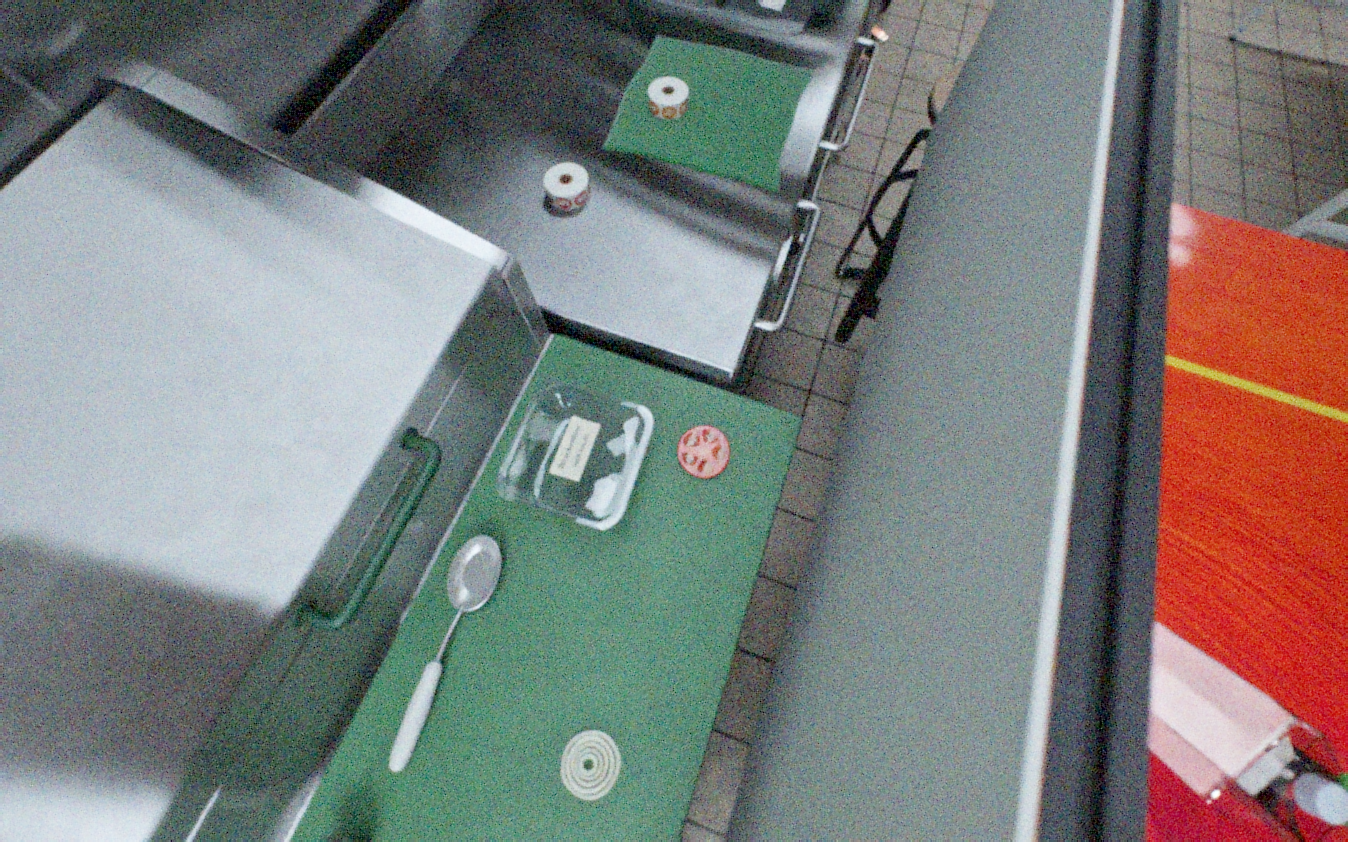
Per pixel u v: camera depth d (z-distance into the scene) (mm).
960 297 475
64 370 425
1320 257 989
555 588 591
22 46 475
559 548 608
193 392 444
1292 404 871
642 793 520
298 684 462
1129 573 219
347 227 518
